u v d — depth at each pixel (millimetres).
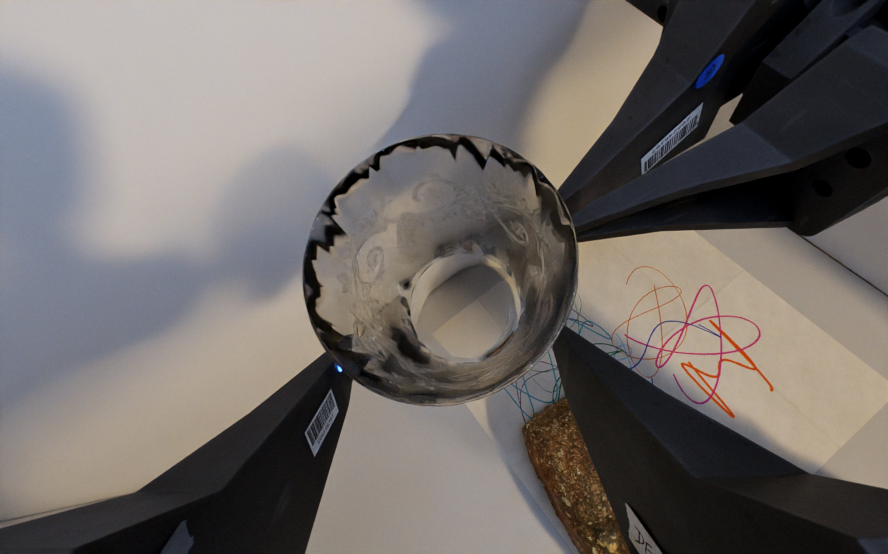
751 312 420
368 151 229
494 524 377
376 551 383
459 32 203
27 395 210
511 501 383
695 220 120
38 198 142
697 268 448
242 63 150
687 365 408
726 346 410
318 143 201
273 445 73
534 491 383
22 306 169
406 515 392
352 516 399
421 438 419
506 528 375
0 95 115
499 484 390
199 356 282
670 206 123
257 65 153
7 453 234
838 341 396
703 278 442
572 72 302
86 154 140
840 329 401
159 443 347
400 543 383
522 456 397
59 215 150
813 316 409
